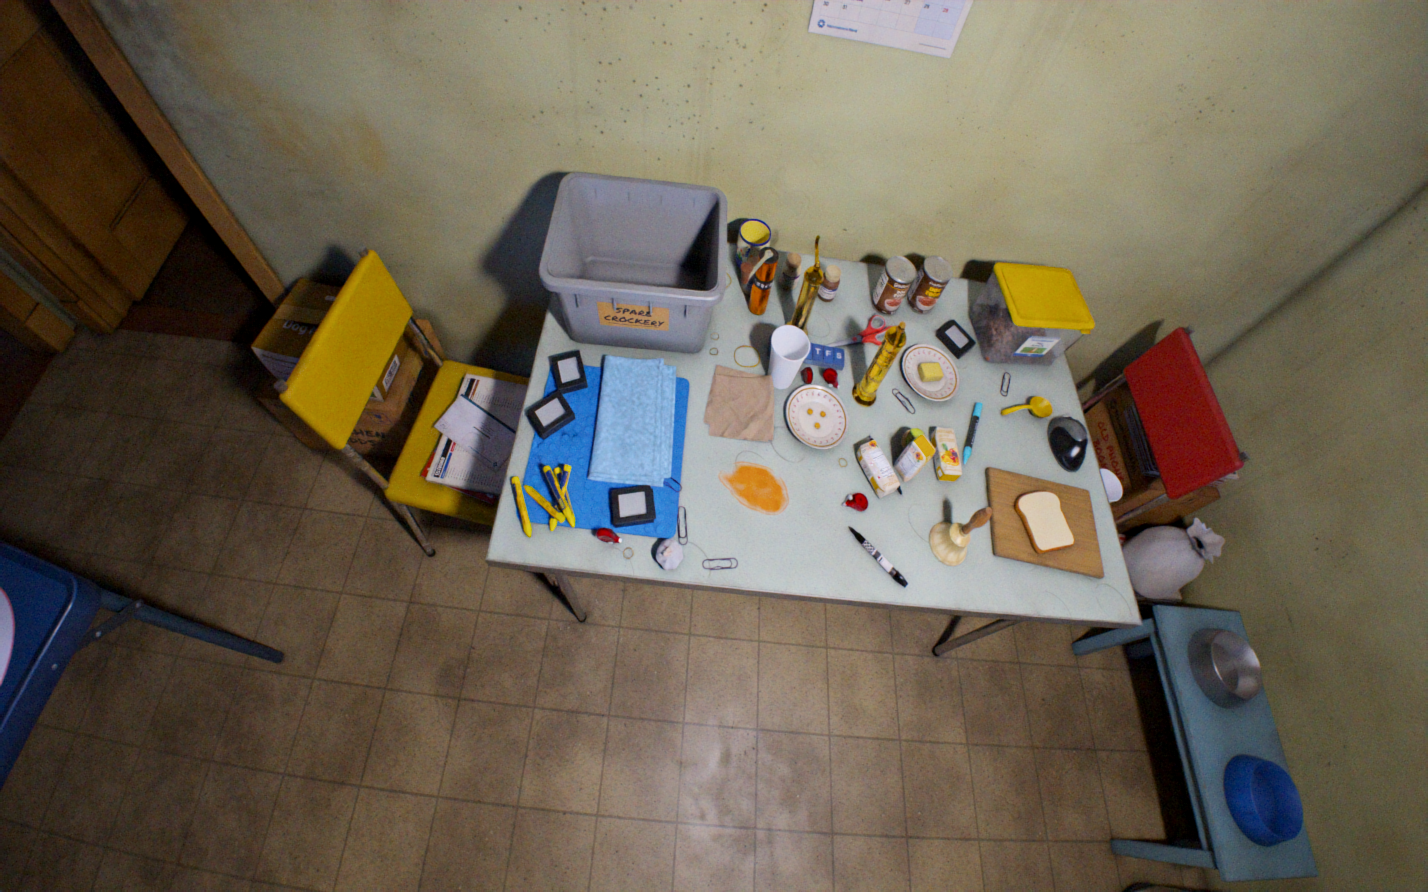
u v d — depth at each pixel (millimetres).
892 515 1073
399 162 1281
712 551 1002
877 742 1570
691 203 1171
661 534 1002
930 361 1255
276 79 1114
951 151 1170
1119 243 1323
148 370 1849
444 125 1197
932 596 1006
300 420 1627
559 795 1427
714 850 1409
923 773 1543
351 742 1423
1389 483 1138
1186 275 1383
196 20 1008
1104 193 1215
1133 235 1300
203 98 1149
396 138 1228
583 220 1207
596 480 1035
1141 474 1552
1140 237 1302
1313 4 852
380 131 1214
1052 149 1142
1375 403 1179
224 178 1333
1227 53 942
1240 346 1549
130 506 1626
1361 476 1199
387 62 1082
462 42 1046
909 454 1052
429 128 1204
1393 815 1048
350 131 1216
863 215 1327
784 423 1143
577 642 1609
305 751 1398
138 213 1924
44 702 837
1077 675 1715
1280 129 1041
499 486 1294
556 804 1417
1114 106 1052
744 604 1713
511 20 1010
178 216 2111
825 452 1122
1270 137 1057
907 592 1005
